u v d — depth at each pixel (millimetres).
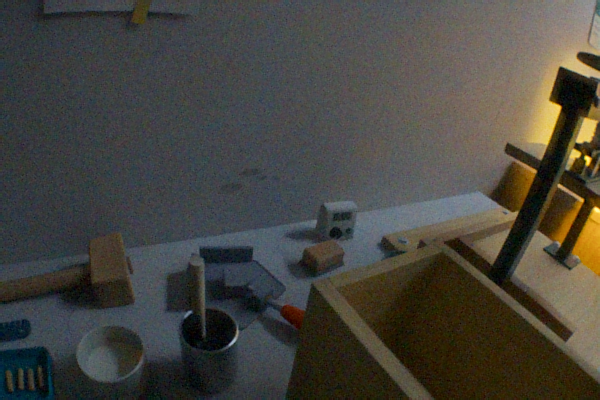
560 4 816
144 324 427
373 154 731
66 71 376
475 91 799
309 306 298
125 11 381
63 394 302
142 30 405
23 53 330
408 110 718
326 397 295
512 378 295
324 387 296
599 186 491
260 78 528
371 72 624
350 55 585
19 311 373
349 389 261
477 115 849
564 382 246
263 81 533
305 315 306
